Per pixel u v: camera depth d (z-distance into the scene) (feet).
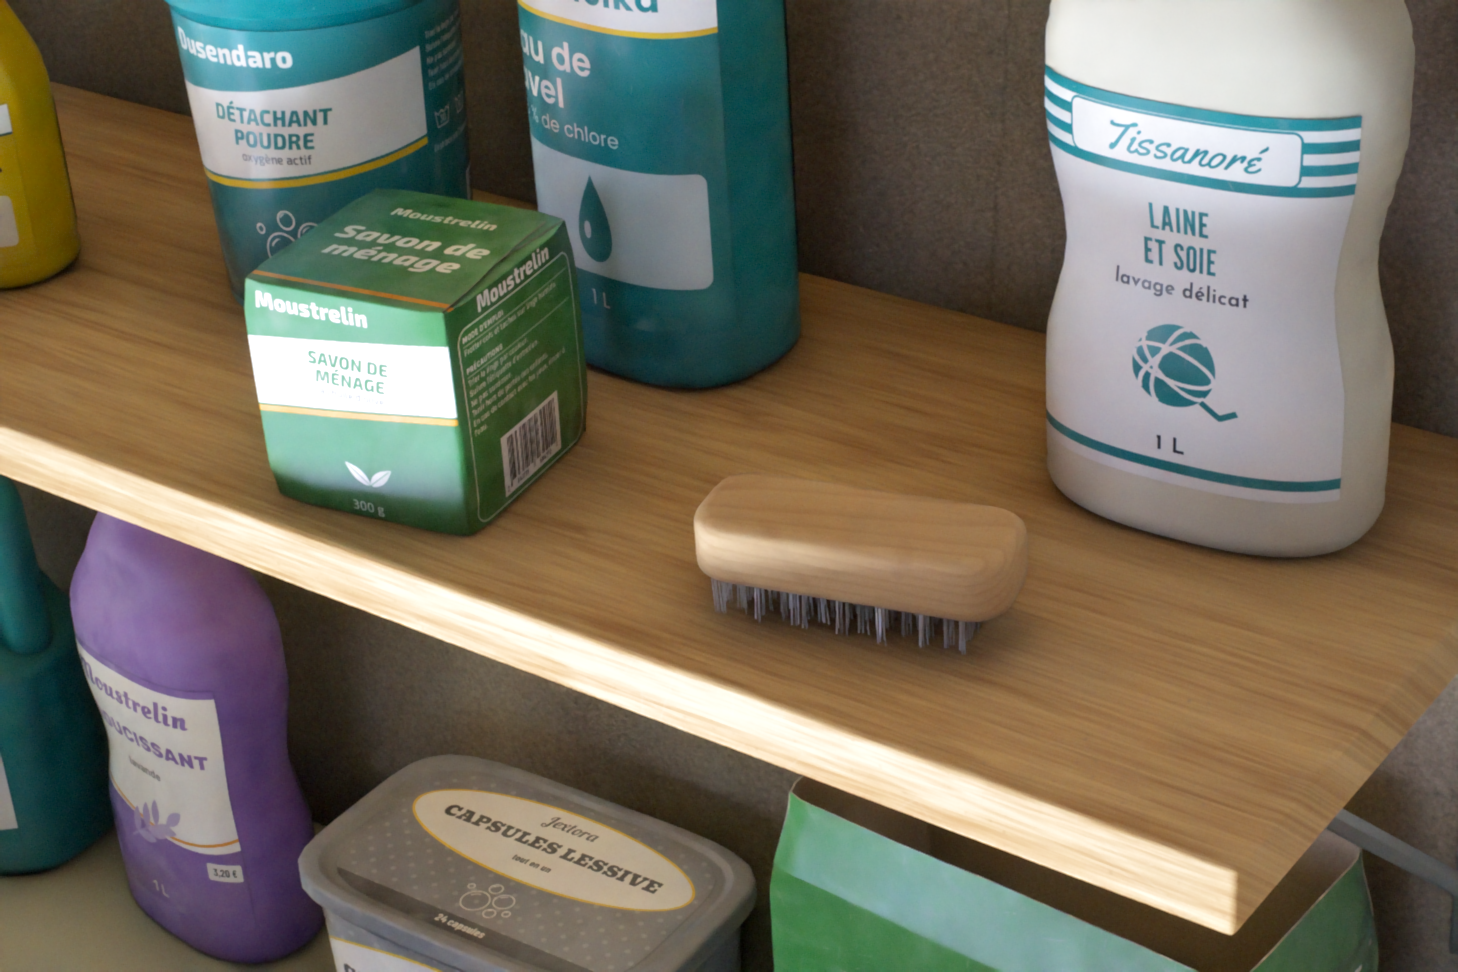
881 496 2.566
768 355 3.024
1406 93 2.437
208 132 3.145
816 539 2.507
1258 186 2.442
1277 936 3.102
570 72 2.882
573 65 2.874
